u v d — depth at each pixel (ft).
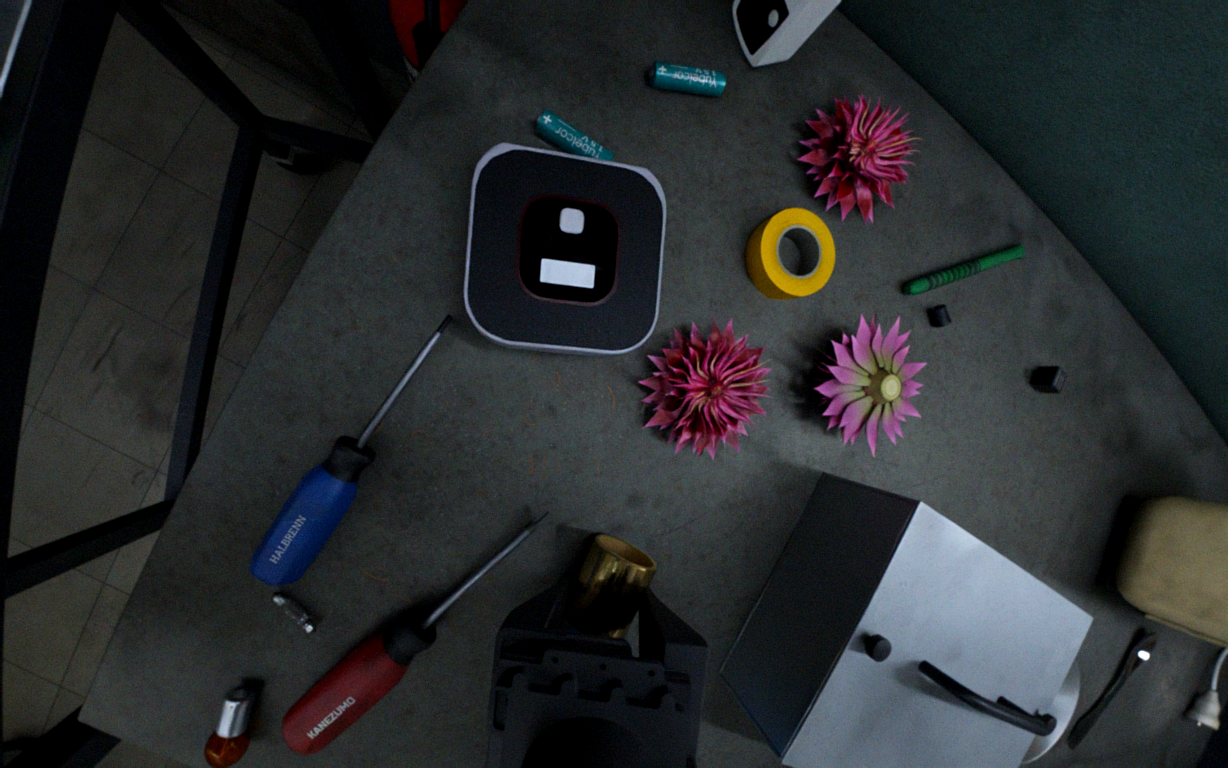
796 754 0.707
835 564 0.817
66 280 2.863
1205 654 1.452
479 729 0.850
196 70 1.923
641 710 0.507
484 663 0.844
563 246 0.696
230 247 2.519
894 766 0.759
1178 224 0.880
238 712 0.711
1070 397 1.131
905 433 1.011
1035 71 0.805
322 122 3.146
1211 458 1.340
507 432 0.823
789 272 0.854
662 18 0.829
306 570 0.767
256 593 0.752
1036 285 1.075
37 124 0.662
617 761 0.444
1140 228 0.951
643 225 0.720
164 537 0.716
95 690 0.703
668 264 0.864
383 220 0.755
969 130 1.006
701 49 0.849
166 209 2.973
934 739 0.775
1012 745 0.831
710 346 0.782
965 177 1.004
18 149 0.644
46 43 0.636
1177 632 1.373
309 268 0.736
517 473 0.832
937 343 1.014
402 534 0.797
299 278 0.734
